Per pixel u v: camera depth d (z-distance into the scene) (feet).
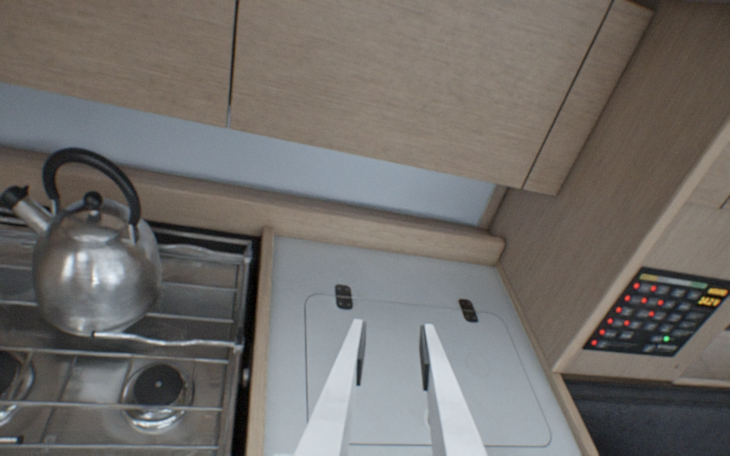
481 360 2.955
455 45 2.413
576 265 2.859
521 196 3.524
